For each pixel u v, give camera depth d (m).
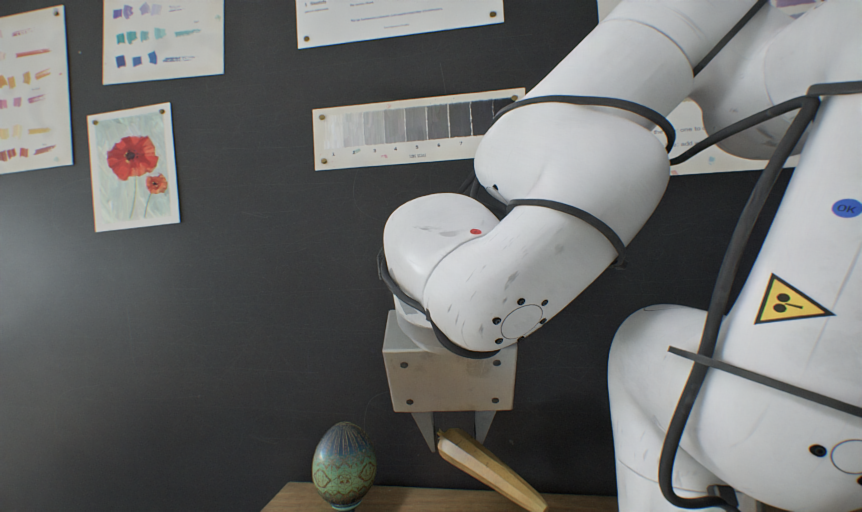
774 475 0.155
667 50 0.248
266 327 0.626
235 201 0.642
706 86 0.273
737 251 0.170
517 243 0.216
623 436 0.271
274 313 0.625
